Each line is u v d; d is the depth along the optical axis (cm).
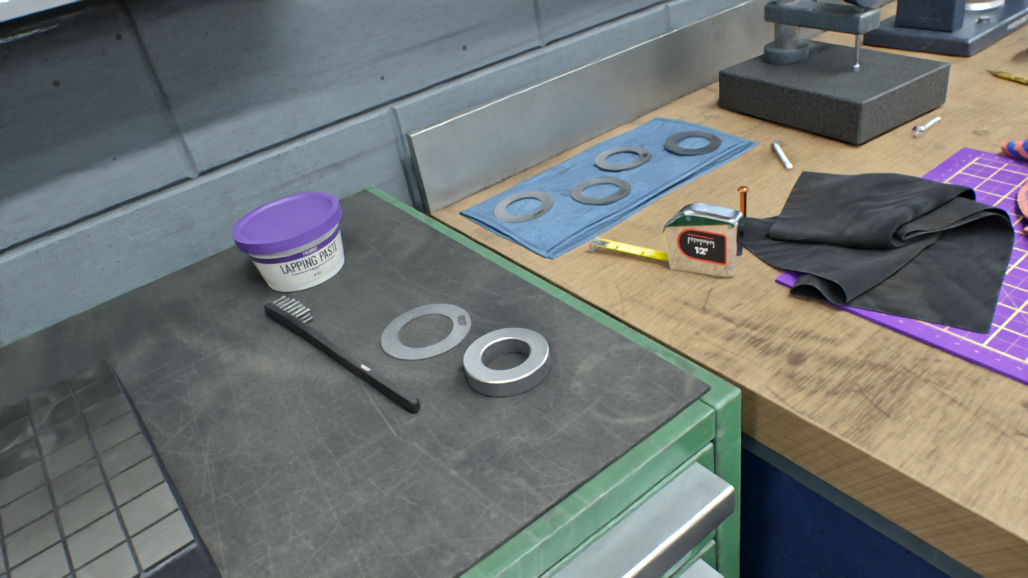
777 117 79.8
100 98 56.7
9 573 31.2
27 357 53.7
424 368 44.3
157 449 41.9
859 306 50.4
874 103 70.7
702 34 91.4
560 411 39.0
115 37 55.9
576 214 69.5
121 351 52.1
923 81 73.5
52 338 55.5
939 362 45.1
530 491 34.6
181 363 49.4
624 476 34.9
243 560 33.9
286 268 53.5
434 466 37.1
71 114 55.9
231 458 40.2
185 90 60.4
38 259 58.0
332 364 46.3
